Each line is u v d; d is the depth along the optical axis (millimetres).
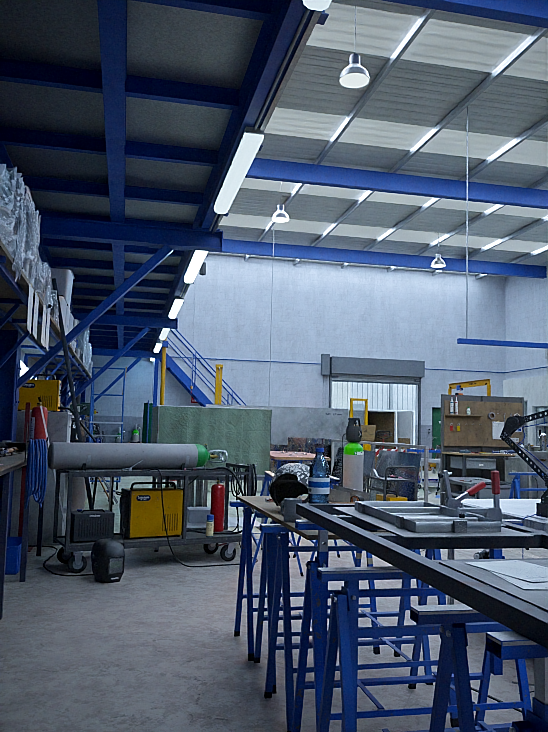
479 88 10656
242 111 5099
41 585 5166
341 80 8739
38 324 5858
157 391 21015
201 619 4367
